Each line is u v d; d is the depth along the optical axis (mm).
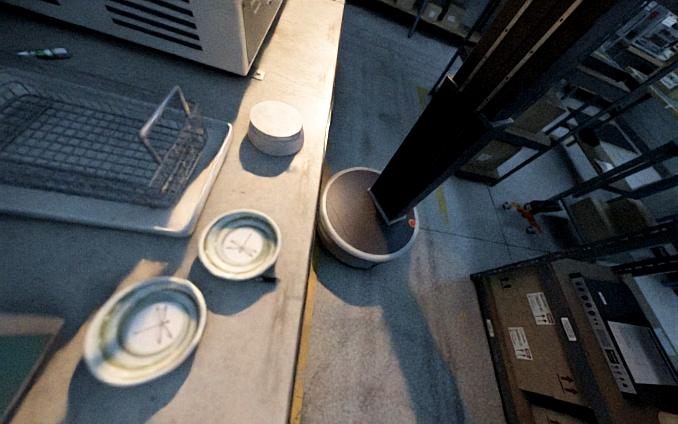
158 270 250
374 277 1280
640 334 930
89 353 190
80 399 191
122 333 211
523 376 1108
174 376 215
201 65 417
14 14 349
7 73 285
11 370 164
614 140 3544
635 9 907
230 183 324
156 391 207
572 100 3879
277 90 446
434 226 1595
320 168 387
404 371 1098
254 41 414
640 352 883
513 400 1092
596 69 1193
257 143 355
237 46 362
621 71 1199
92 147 287
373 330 1144
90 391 195
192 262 264
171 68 392
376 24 2934
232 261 269
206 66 417
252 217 294
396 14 3315
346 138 1751
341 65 2221
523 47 500
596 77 1149
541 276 1106
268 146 353
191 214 268
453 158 725
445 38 3454
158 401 204
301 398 934
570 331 927
